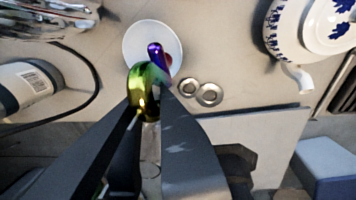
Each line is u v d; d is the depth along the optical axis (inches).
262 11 9.65
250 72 12.20
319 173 43.45
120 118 2.68
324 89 12.62
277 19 7.34
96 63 12.75
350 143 54.38
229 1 9.46
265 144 15.38
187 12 9.99
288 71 9.31
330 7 5.87
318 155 47.86
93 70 12.66
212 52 11.46
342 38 6.41
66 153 2.11
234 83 12.91
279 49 8.11
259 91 13.21
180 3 9.72
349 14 5.78
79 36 11.48
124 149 3.12
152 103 2.93
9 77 9.85
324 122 49.41
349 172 40.61
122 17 10.46
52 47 12.18
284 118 13.13
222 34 10.64
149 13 10.19
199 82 13.11
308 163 47.15
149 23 9.04
